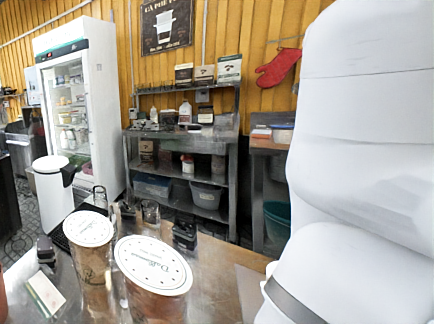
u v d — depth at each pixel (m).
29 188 2.769
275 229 1.289
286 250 0.228
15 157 3.000
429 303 0.163
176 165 1.855
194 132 1.554
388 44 0.152
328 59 0.173
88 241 0.352
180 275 0.279
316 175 0.188
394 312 0.170
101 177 1.884
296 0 1.389
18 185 2.912
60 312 0.397
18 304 0.423
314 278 0.204
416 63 0.147
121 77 2.251
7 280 0.477
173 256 0.306
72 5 2.479
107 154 1.957
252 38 1.535
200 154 1.886
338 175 0.176
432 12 0.142
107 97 1.920
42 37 1.955
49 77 2.008
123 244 0.337
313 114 0.185
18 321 0.394
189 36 1.748
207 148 1.467
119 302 0.399
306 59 0.189
